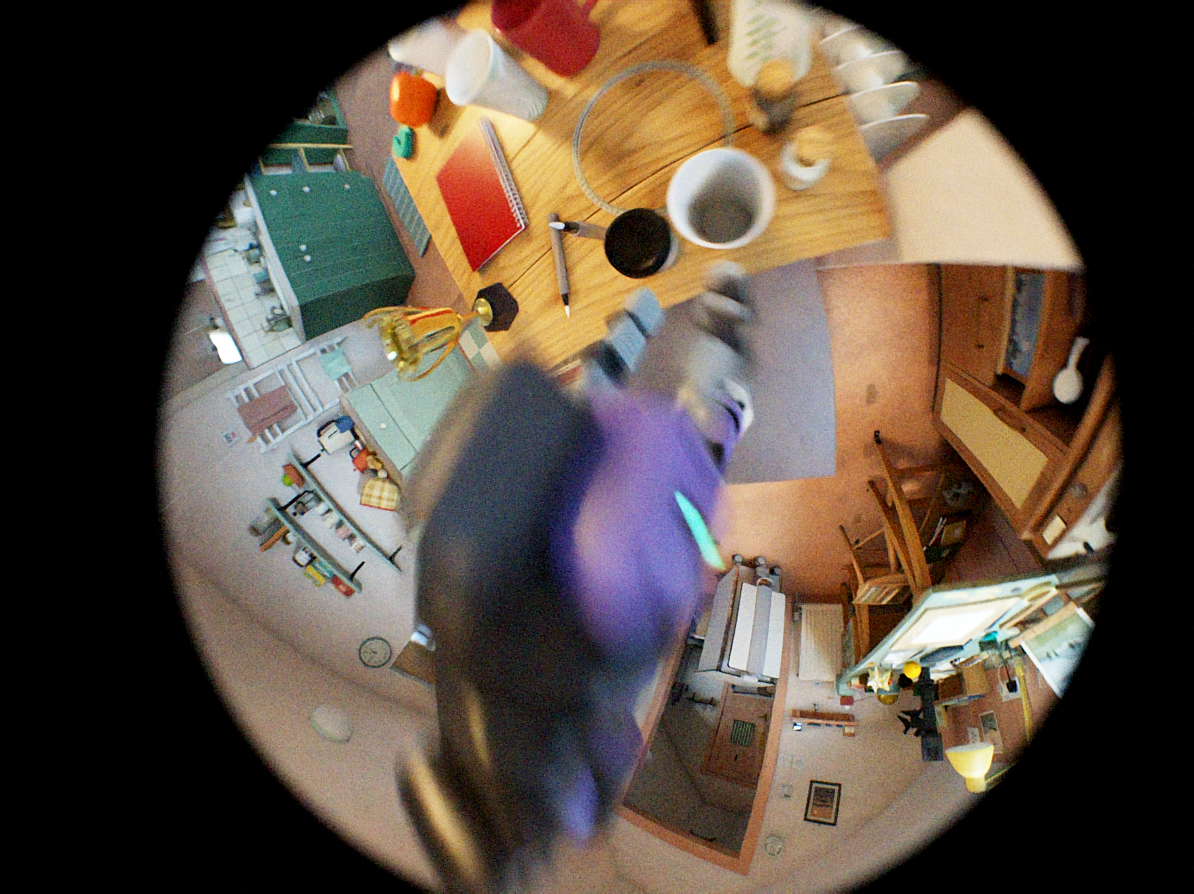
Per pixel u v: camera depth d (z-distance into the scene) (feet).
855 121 0.296
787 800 2.334
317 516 3.033
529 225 0.900
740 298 0.256
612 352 0.337
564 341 1.262
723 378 0.218
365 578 3.657
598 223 0.830
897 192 0.376
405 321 0.711
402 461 3.827
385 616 3.797
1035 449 0.751
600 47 0.314
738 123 0.441
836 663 4.126
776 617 4.446
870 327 2.252
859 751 2.485
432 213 0.937
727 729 8.828
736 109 0.408
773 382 1.389
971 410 1.483
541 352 1.358
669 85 0.397
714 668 4.044
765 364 1.344
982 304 1.005
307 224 1.728
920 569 1.702
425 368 4.315
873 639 3.184
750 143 0.477
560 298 1.111
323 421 3.290
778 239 0.665
